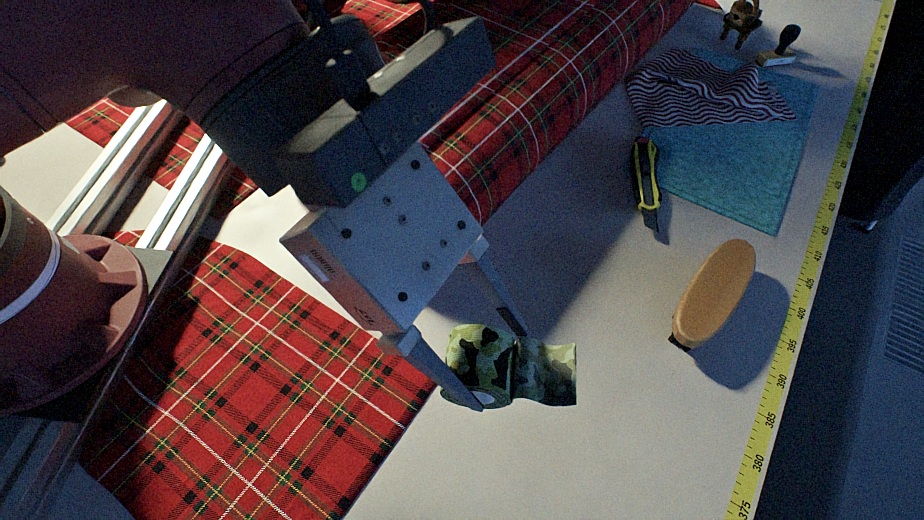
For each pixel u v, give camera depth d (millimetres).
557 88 599
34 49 191
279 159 184
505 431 481
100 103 779
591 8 676
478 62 235
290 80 238
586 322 552
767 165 693
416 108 206
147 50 219
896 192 1584
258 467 461
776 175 681
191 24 217
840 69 834
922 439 1341
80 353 468
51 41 194
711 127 740
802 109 765
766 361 524
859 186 1612
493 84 575
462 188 508
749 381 511
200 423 485
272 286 578
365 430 481
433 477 457
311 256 278
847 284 1628
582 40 642
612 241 619
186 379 511
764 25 915
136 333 526
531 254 607
